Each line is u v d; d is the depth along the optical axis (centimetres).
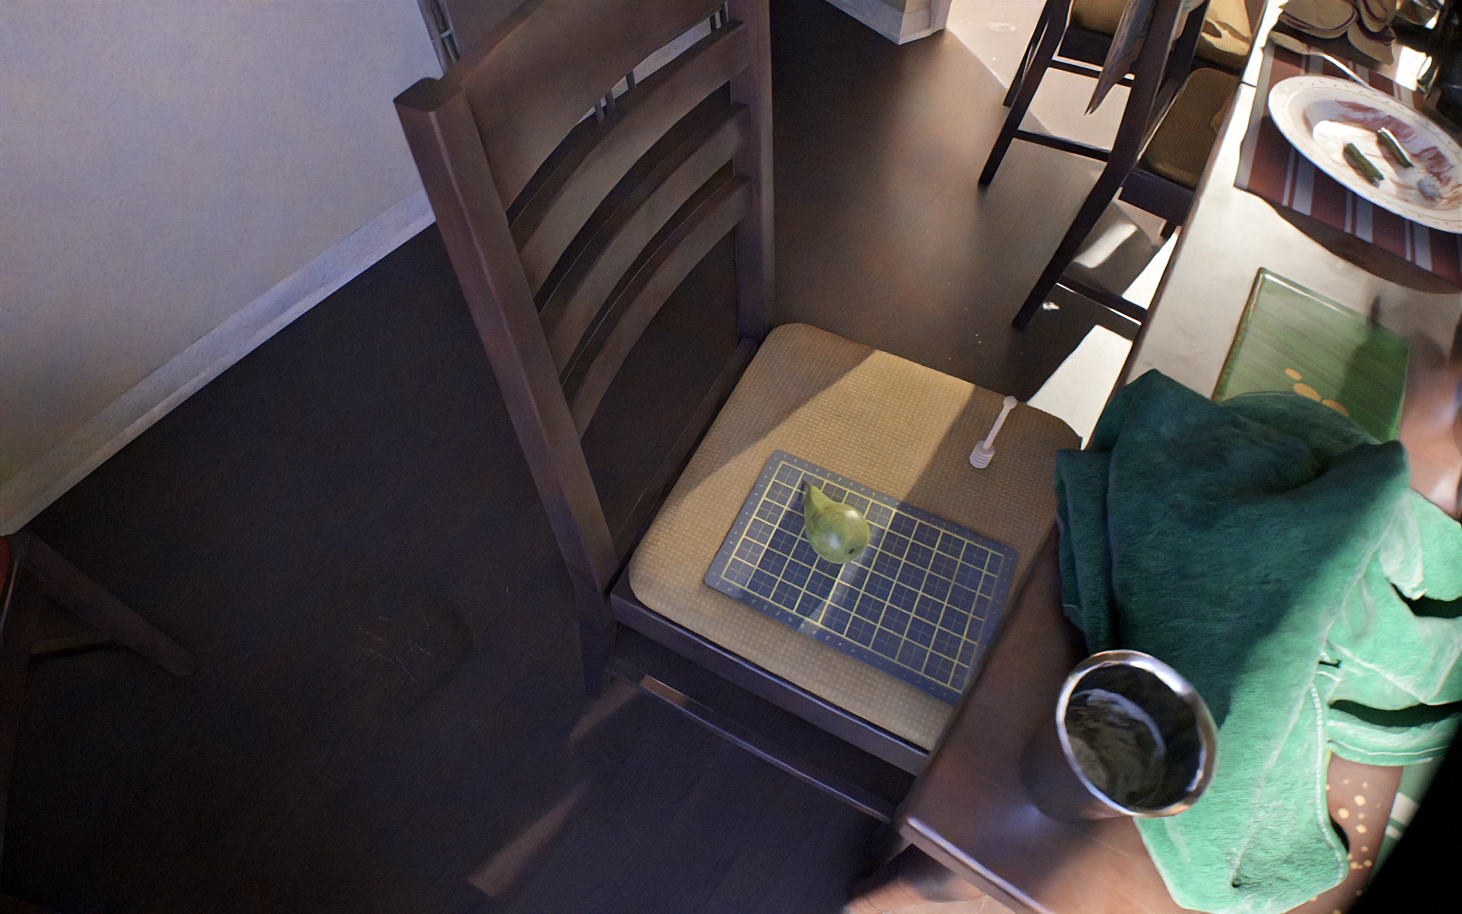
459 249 46.8
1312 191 66.8
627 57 58.7
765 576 74.9
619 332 70.1
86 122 116.4
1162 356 54.3
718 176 196.0
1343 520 37.0
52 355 128.7
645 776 105.9
